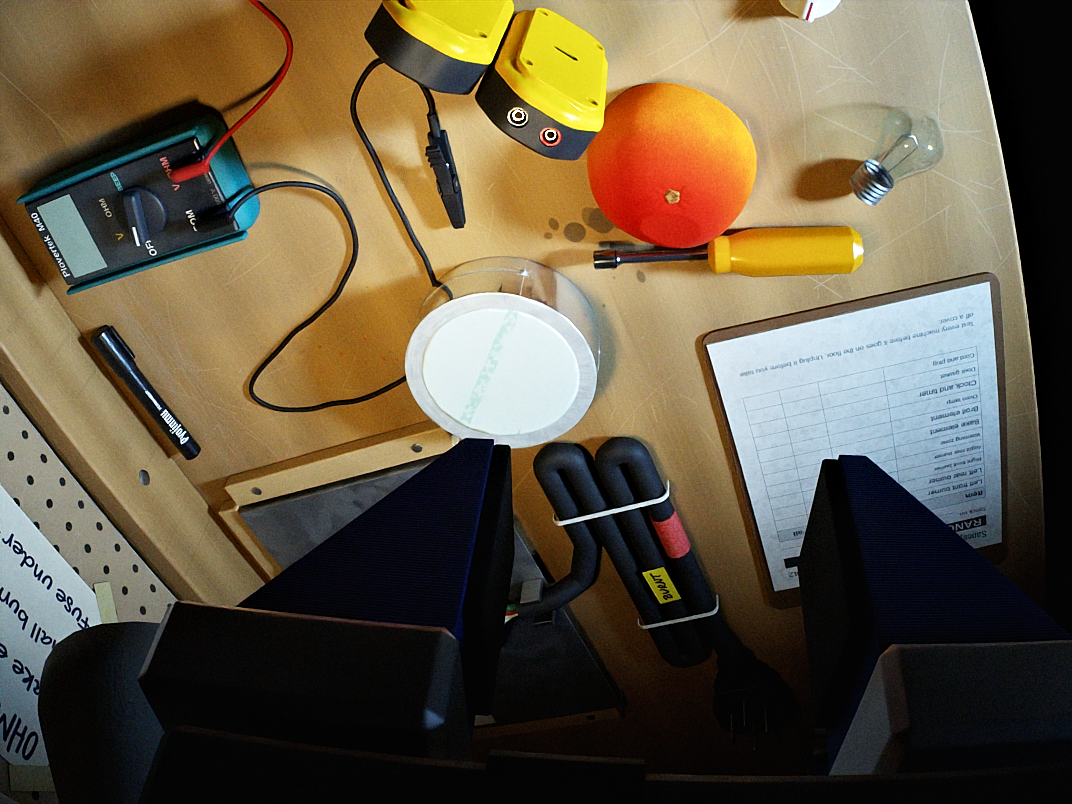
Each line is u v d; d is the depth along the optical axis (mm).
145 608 767
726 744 1031
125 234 655
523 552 835
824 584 107
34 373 701
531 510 832
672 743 1037
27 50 609
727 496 800
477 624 98
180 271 718
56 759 292
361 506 822
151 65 613
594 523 805
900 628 90
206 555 850
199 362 771
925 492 770
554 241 672
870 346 689
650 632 889
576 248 674
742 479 783
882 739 80
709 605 858
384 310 722
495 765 71
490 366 683
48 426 718
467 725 97
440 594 96
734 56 575
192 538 838
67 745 286
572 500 797
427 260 688
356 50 598
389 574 99
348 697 82
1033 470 749
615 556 826
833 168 613
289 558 875
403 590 97
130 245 661
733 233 653
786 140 606
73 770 281
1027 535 796
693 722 1008
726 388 727
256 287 720
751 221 645
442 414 714
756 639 911
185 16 590
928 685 80
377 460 794
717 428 757
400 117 625
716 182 578
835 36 557
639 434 769
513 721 1000
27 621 638
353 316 728
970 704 78
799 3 534
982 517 781
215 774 71
